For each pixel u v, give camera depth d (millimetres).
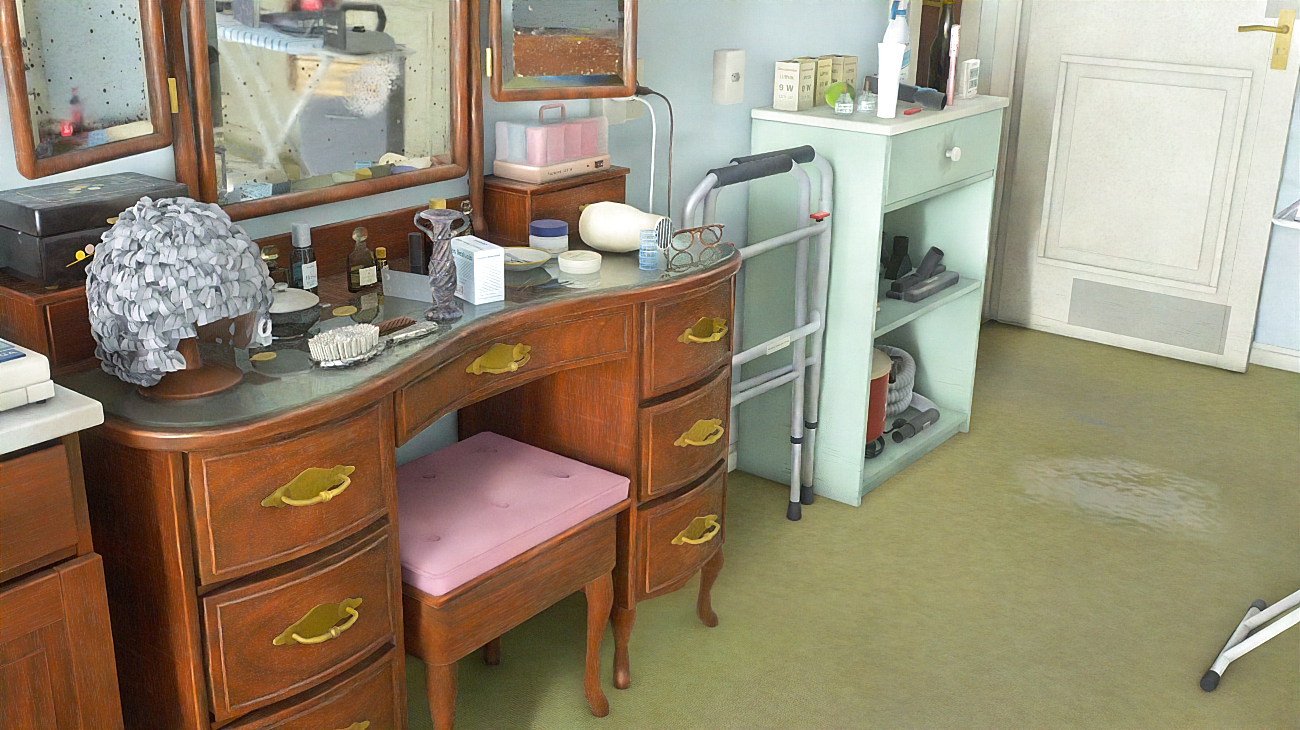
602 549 2138
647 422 2185
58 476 1376
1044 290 4395
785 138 2969
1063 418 3684
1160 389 3931
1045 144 4269
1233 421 3692
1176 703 2353
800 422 2942
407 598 1882
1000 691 2376
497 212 2296
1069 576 2798
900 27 3297
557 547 2039
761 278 3104
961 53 4509
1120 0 4016
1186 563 2868
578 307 2012
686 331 2192
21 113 1515
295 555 1612
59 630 1419
